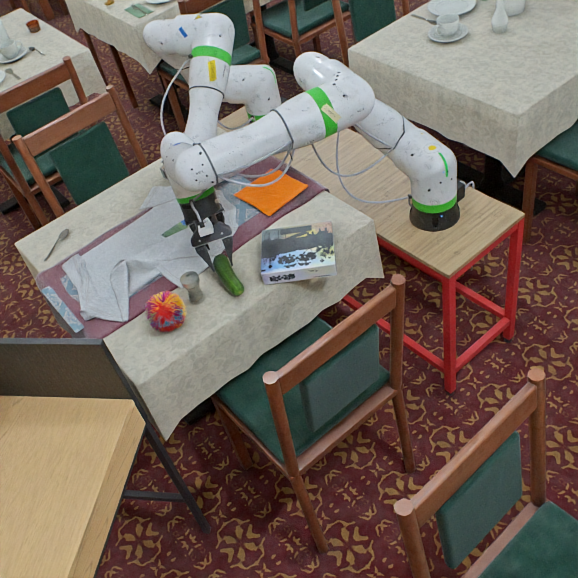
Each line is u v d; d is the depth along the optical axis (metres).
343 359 1.592
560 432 2.223
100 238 2.118
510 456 1.374
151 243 2.050
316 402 1.627
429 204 2.032
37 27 3.335
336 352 1.558
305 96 1.663
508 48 2.472
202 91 2.062
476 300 2.500
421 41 2.618
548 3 2.649
